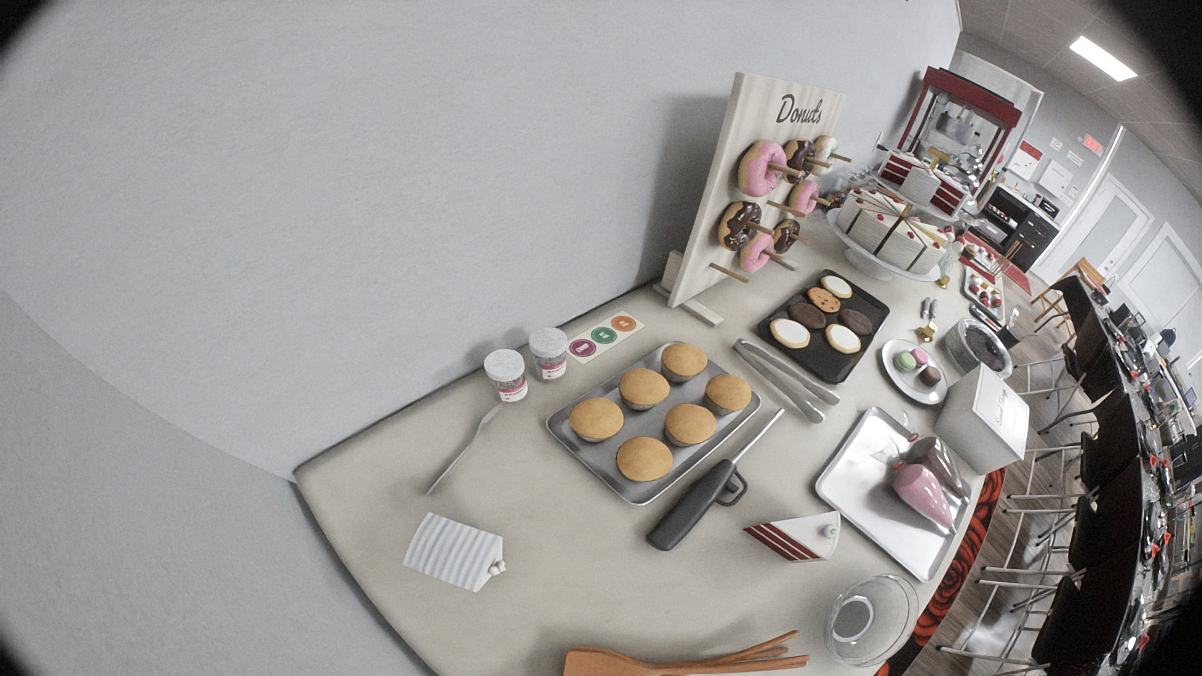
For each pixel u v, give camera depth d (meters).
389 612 0.298
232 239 0.196
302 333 0.300
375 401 0.441
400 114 0.214
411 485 0.406
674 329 0.587
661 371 0.530
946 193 0.498
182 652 0.068
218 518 0.218
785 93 0.323
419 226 0.307
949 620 0.642
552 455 0.444
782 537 0.324
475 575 0.275
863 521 0.371
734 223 0.444
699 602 0.321
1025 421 0.354
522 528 0.381
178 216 0.152
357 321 0.338
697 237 0.468
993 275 0.851
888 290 0.701
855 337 0.574
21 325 0.068
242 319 0.245
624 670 0.243
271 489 0.356
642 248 0.578
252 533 0.252
